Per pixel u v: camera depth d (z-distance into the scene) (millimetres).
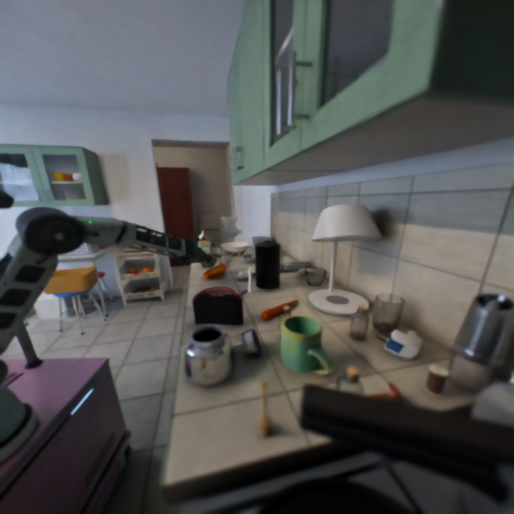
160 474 967
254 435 337
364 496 262
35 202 2095
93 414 791
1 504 501
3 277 470
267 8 593
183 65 1556
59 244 510
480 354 377
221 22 1189
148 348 1807
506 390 264
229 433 340
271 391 414
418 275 576
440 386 390
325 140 396
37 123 2177
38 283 517
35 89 1842
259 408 381
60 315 2031
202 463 302
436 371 389
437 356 497
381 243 685
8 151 1944
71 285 1911
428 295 555
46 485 609
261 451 315
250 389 419
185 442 329
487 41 213
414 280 588
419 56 219
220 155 4042
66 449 676
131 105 2176
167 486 280
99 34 1257
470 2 199
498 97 234
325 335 582
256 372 461
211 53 1436
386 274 677
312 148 456
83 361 863
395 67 246
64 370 818
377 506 254
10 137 2164
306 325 503
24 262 484
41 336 1999
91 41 1310
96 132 2300
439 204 510
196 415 370
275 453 312
